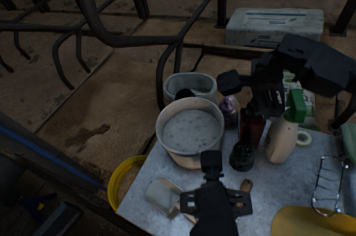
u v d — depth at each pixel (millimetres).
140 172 687
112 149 1489
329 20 1946
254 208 555
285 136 508
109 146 1511
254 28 1685
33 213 1426
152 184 651
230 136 708
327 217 468
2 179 1631
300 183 572
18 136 740
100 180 1309
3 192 1664
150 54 2139
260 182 594
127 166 1108
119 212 618
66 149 1572
